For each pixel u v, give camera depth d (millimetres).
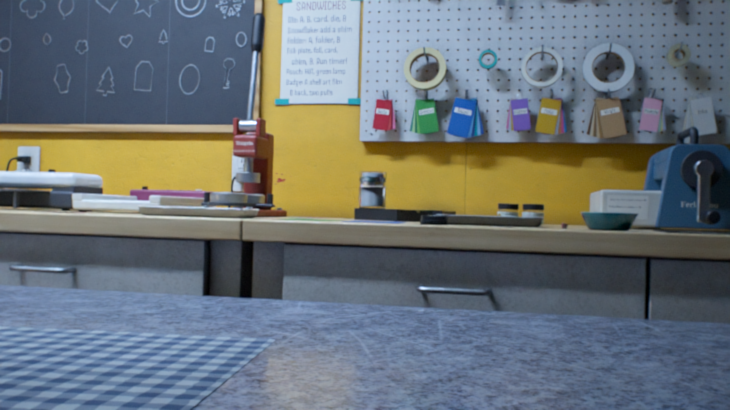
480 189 1802
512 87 1765
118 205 1547
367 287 1212
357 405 516
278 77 1919
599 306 1133
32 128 2052
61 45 2046
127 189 2006
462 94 1790
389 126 1798
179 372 598
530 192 1776
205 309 972
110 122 2009
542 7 1778
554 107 1714
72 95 2036
